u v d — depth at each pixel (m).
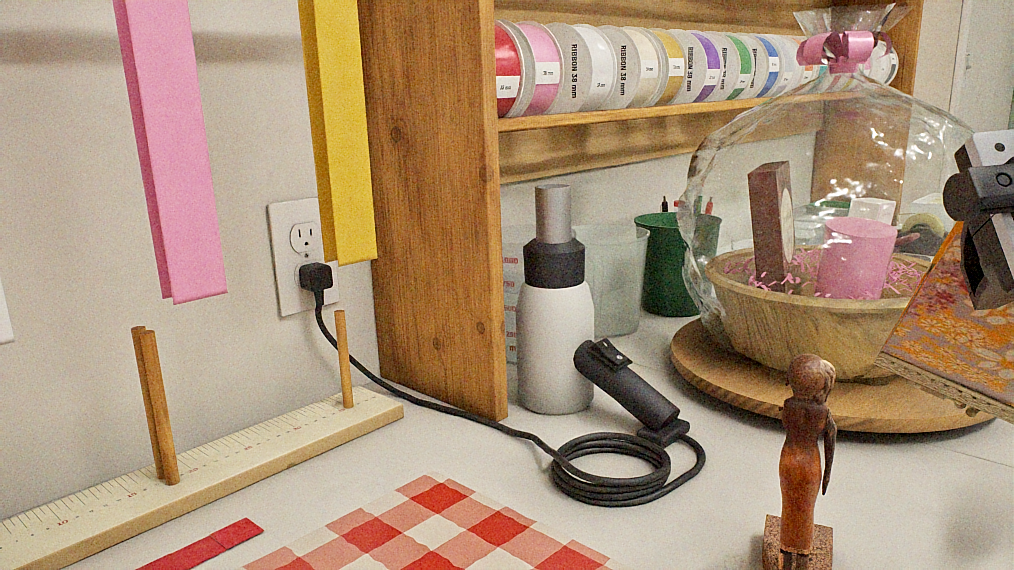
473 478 0.624
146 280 0.642
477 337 0.714
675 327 0.985
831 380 0.421
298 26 0.706
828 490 0.588
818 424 0.432
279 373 0.753
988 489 0.583
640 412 0.677
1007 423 0.690
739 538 0.531
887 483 0.596
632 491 0.573
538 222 0.712
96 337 0.619
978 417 0.653
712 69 0.960
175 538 0.553
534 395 0.736
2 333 0.422
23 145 0.559
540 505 0.581
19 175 0.560
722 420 0.714
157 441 0.599
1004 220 0.202
